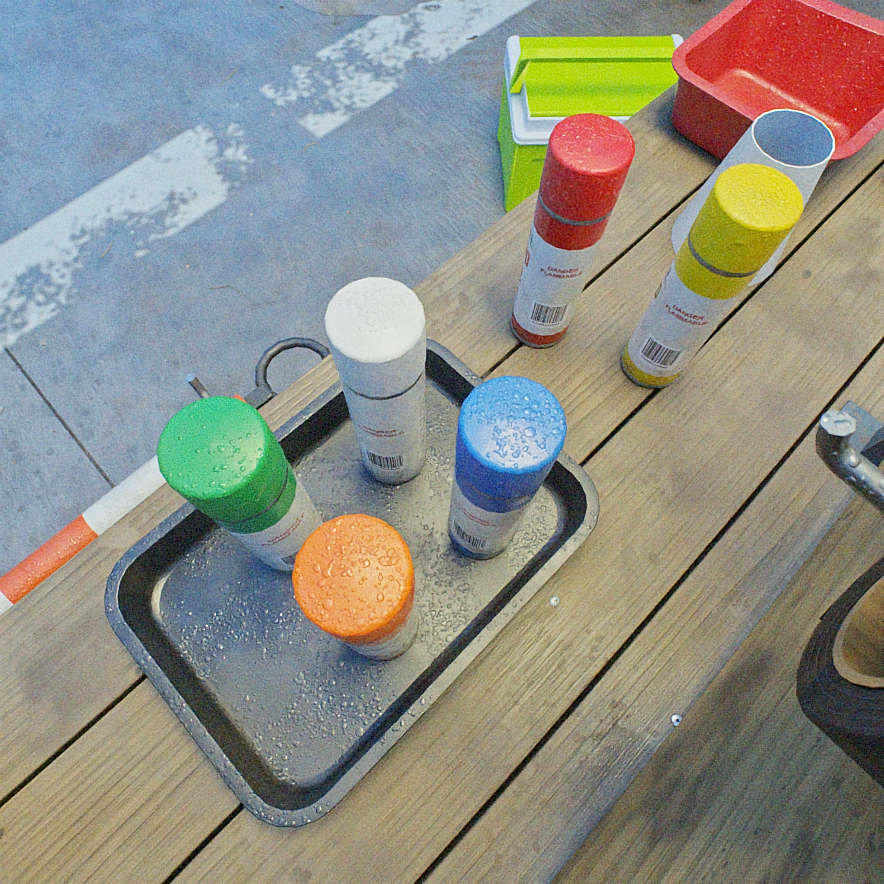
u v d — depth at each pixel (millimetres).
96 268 1531
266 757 516
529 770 519
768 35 815
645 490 617
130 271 1528
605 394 659
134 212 1603
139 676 546
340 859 492
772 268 714
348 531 340
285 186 1641
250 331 1461
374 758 477
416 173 1662
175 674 515
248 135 1715
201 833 498
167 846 494
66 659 550
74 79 1802
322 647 551
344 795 467
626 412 651
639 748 526
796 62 810
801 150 643
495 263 727
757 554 592
